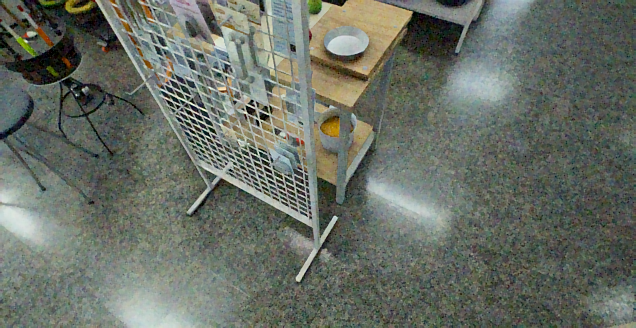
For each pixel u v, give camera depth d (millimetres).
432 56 2563
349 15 1452
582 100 2273
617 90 2302
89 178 2150
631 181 1950
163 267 1829
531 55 2515
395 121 2262
